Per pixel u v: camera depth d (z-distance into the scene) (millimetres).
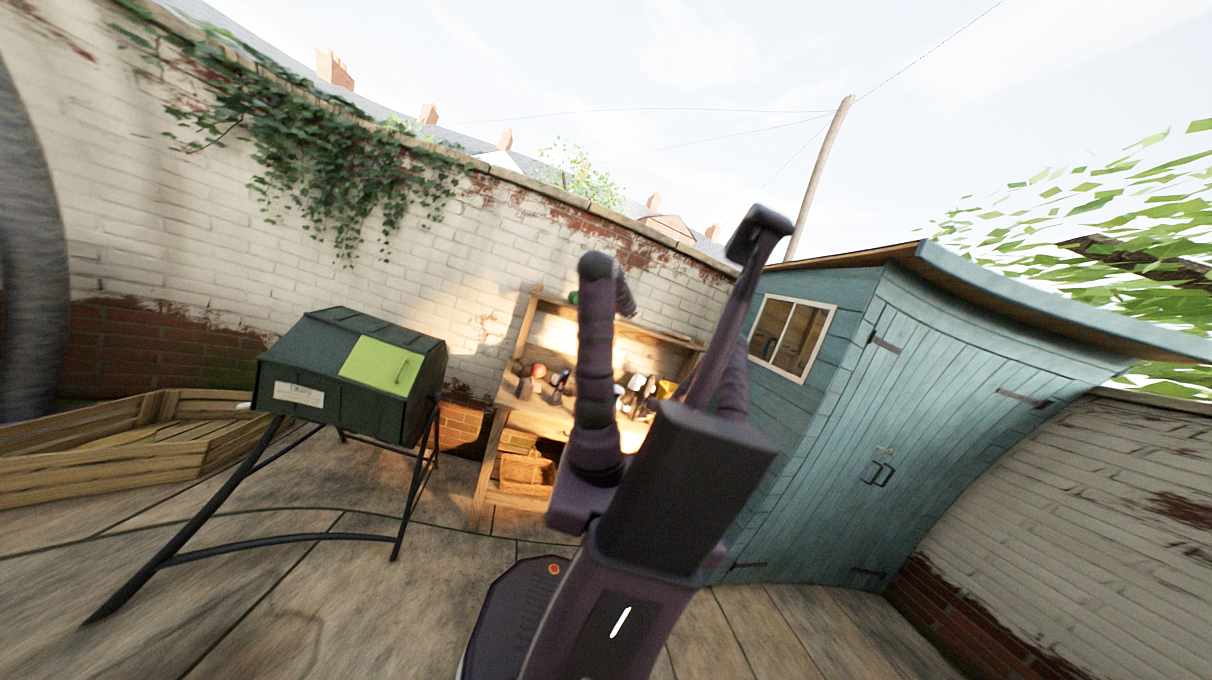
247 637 773
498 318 1564
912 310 1077
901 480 1415
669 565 436
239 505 990
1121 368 1385
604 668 465
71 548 902
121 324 1225
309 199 1211
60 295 1114
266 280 1254
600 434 634
